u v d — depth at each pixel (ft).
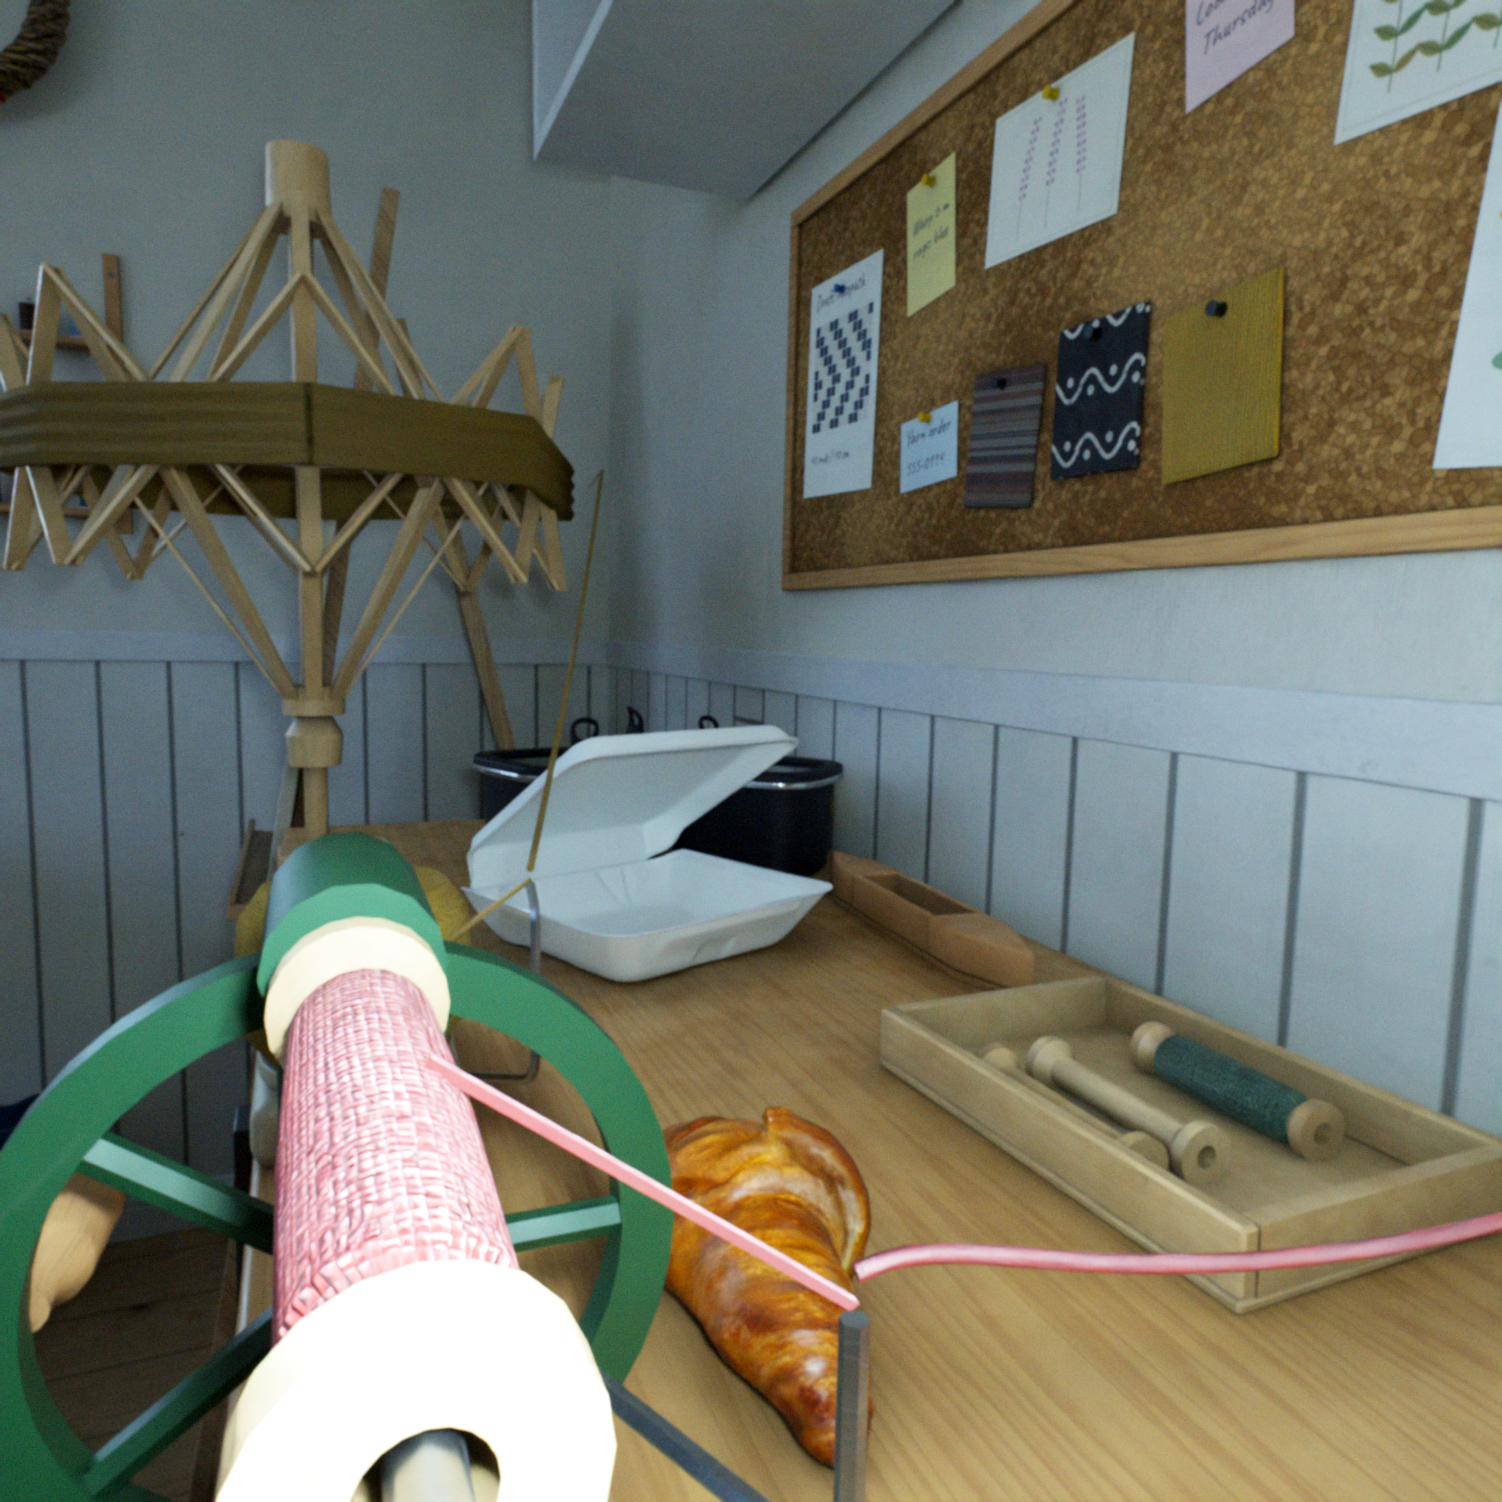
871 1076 1.772
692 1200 1.127
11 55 4.930
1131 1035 1.936
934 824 3.120
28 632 5.335
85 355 5.313
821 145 3.693
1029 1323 1.152
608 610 6.414
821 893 2.444
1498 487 1.603
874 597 3.417
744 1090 1.707
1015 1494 0.927
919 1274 1.233
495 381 2.625
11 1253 0.647
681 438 5.113
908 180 3.102
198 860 5.745
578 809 2.548
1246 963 2.094
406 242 5.786
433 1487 0.218
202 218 5.431
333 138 5.606
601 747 2.137
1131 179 2.282
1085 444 2.405
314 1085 0.373
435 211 5.822
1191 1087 1.661
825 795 3.200
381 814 6.063
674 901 2.792
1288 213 1.927
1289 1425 1.017
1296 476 1.919
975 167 2.798
